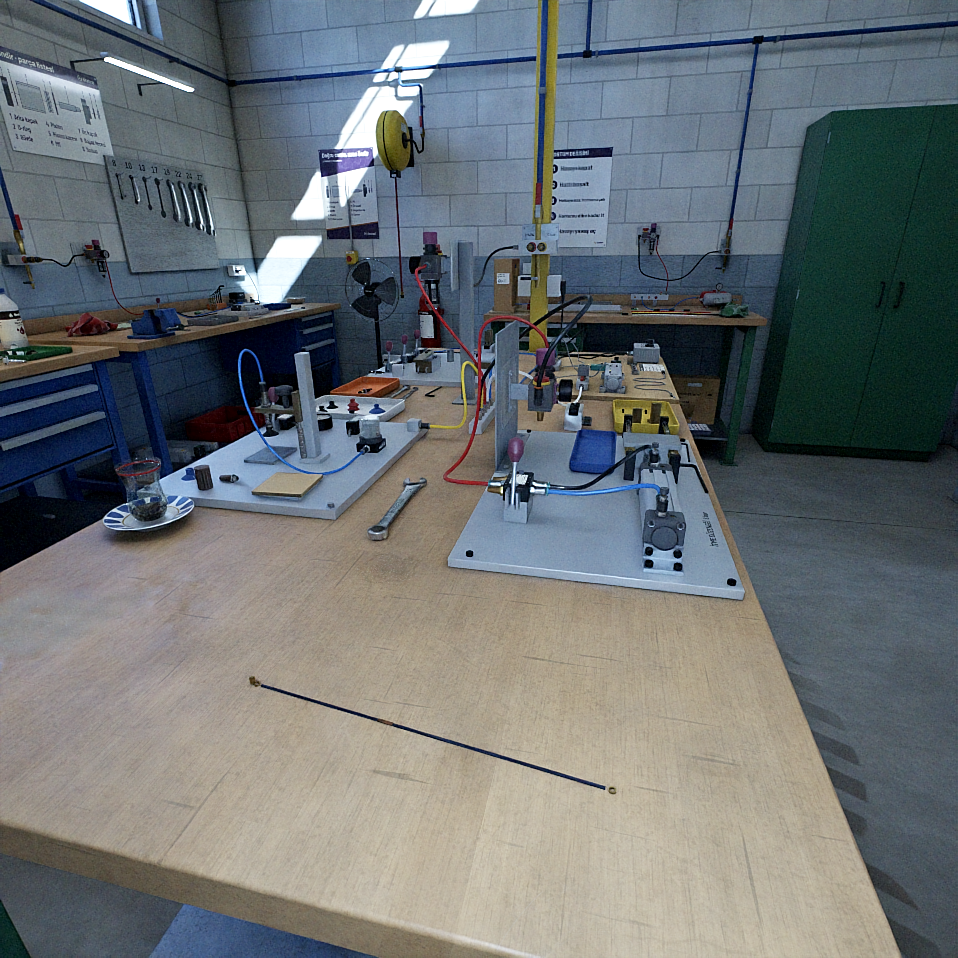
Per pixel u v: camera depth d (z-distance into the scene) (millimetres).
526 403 1418
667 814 385
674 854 359
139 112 3238
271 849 365
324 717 468
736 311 3093
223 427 3347
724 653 537
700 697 485
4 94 2527
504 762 425
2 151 2541
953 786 1383
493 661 530
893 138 2885
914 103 3153
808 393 3424
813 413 3460
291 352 3818
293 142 3982
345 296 4317
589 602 617
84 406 2272
